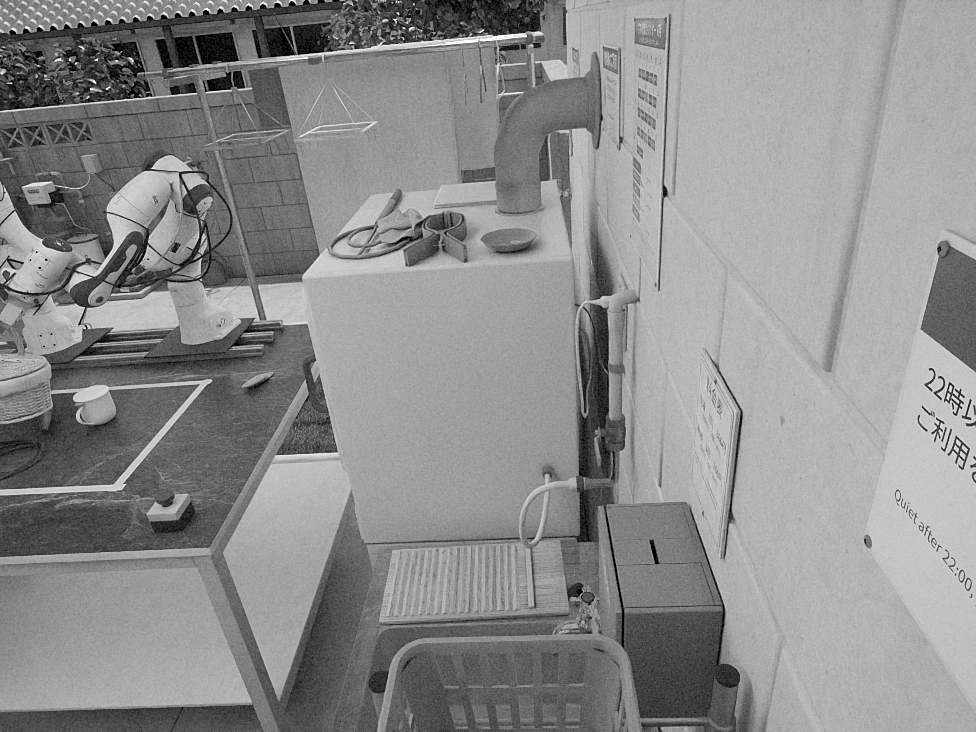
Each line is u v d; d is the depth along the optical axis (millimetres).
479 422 1365
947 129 240
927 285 257
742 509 519
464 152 3221
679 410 736
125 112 5077
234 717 1968
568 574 1369
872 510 303
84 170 5324
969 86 227
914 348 262
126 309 5242
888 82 285
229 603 1503
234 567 2204
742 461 513
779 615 447
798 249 379
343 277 1223
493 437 1382
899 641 293
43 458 1784
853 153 309
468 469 1425
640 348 985
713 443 573
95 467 1722
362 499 1478
